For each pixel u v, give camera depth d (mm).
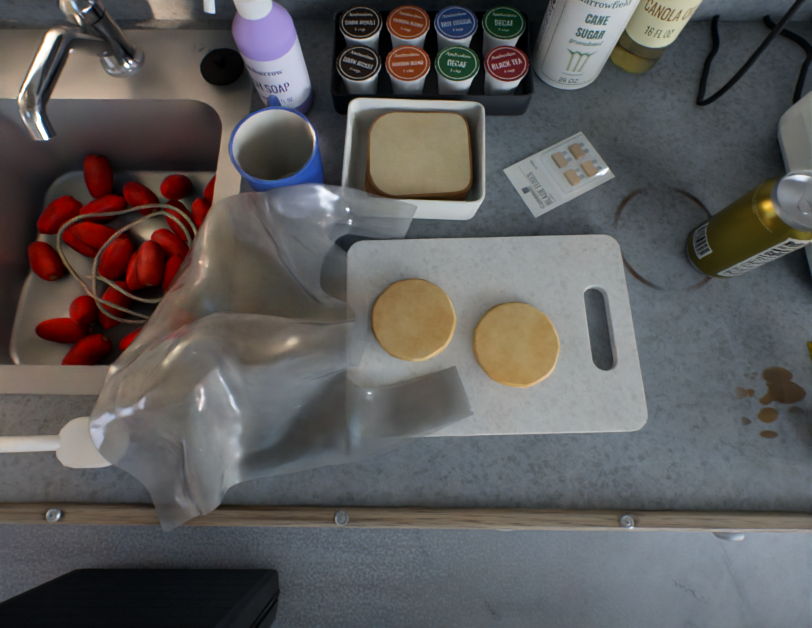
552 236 473
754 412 434
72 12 460
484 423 423
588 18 440
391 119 473
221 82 523
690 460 423
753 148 512
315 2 540
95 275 606
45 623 848
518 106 505
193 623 850
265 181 395
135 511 407
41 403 439
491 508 411
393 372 436
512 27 499
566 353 440
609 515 404
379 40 550
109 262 596
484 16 503
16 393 440
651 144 514
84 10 461
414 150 463
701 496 415
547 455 425
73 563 1219
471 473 421
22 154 611
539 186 498
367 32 498
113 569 1161
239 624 899
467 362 438
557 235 474
